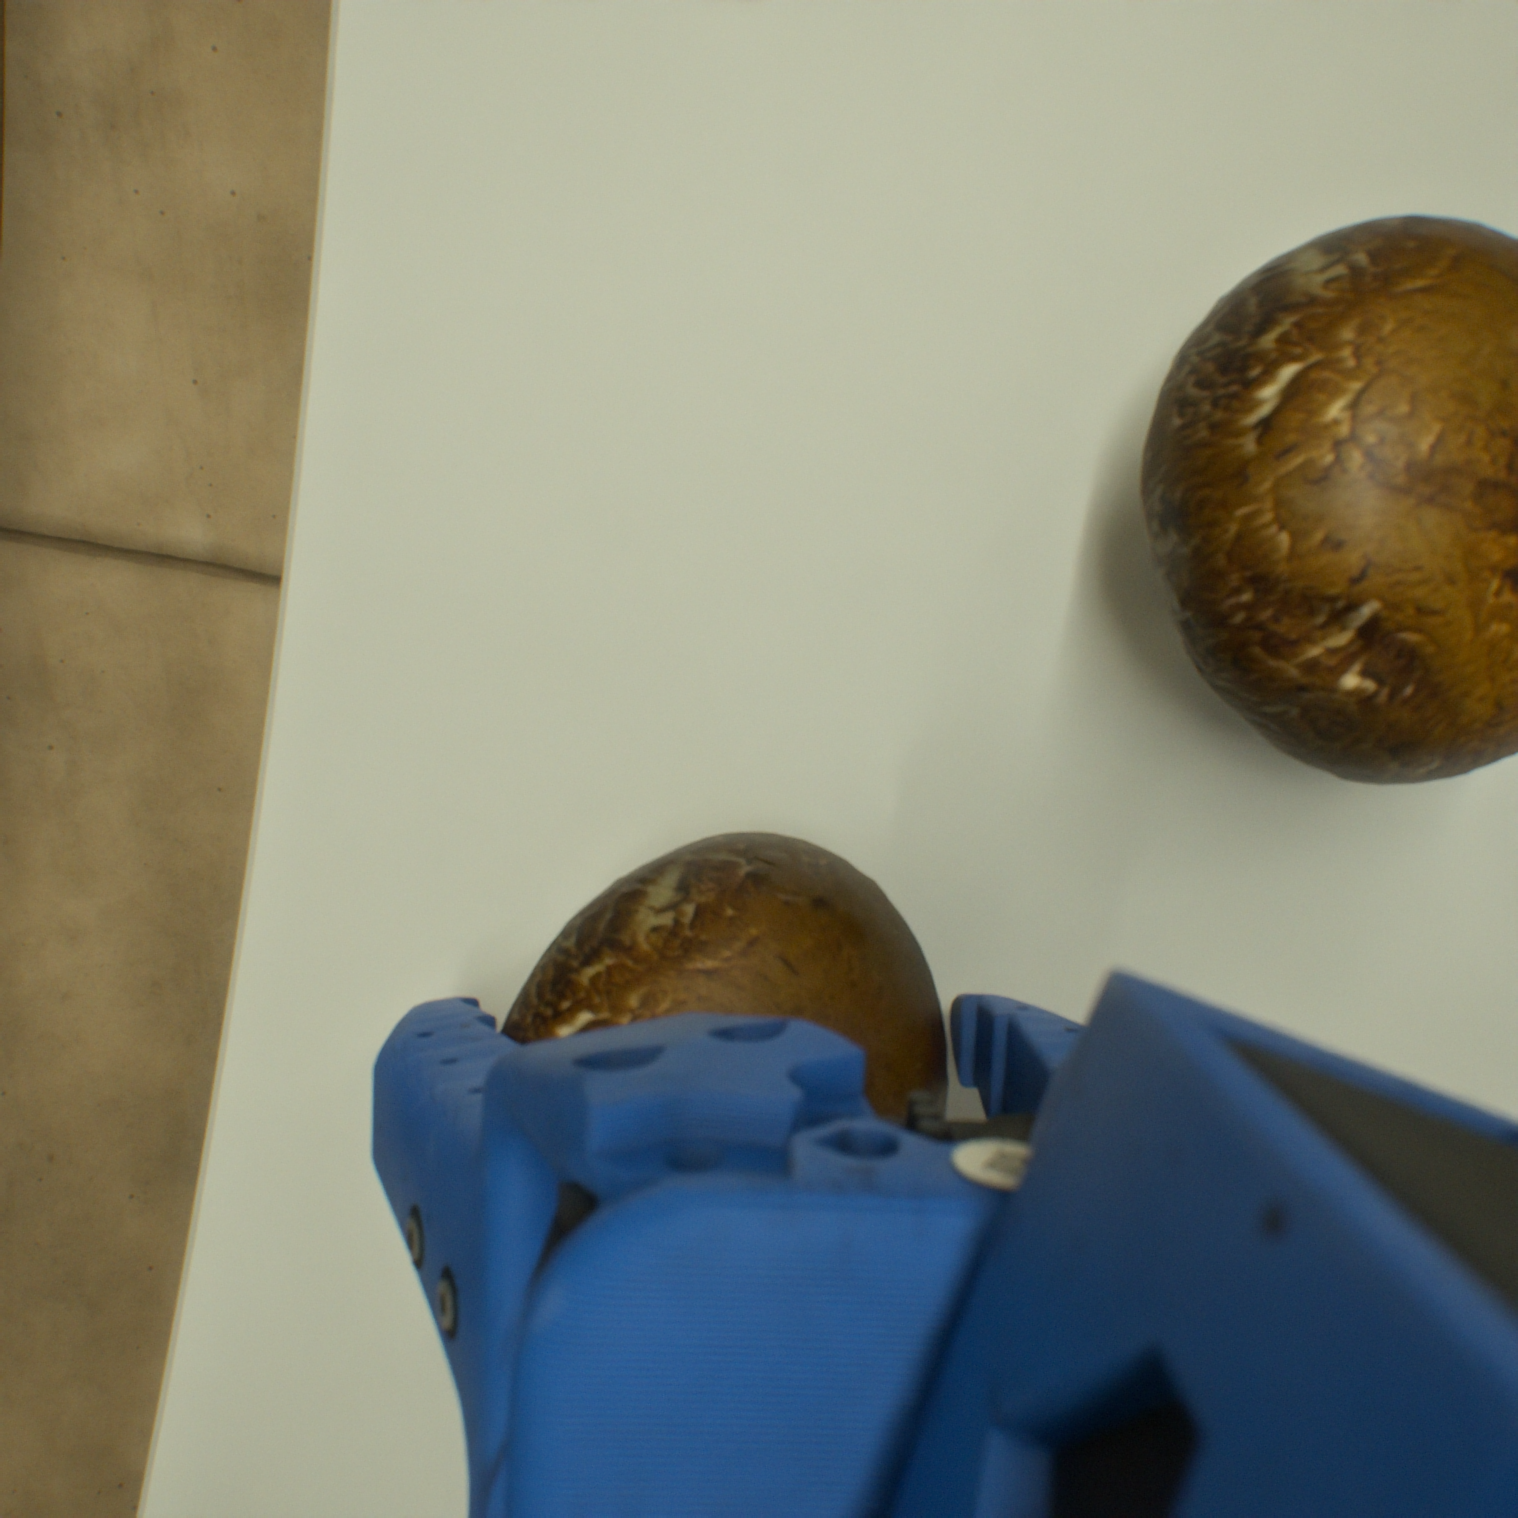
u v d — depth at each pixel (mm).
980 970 169
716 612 164
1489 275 124
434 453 162
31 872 1088
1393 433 117
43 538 1055
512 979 170
